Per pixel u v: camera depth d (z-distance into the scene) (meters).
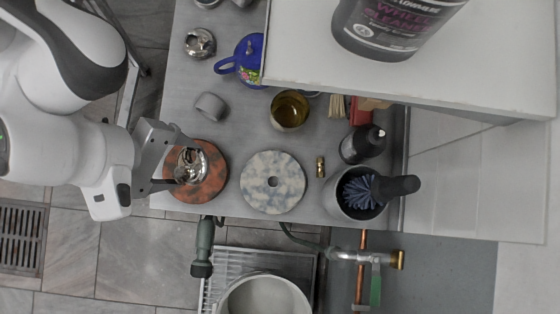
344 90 0.445
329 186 0.883
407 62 0.445
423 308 0.769
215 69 0.912
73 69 0.472
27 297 1.731
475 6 0.458
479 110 0.462
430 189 0.786
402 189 0.586
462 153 0.676
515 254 0.517
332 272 1.569
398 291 0.904
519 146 0.522
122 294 1.762
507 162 0.546
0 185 1.765
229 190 0.958
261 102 0.981
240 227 1.823
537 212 0.474
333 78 0.438
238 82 0.981
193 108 0.969
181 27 0.984
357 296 1.083
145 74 1.816
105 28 0.500
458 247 0.668
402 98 0.451
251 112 0.977
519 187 0.514
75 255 1.763
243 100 0.978
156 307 1.769
